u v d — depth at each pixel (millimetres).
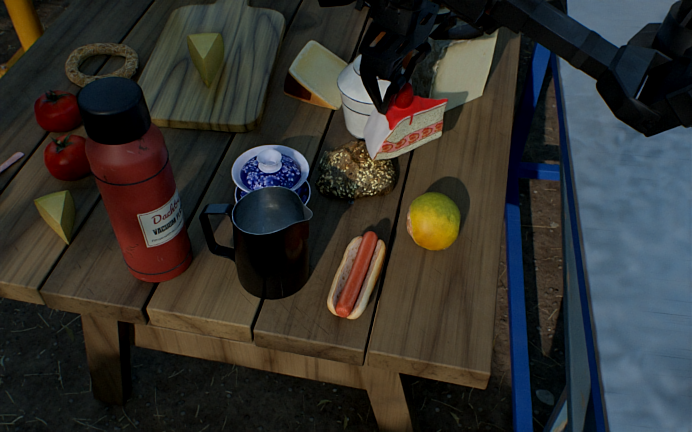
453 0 710
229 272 852
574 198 1043
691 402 802
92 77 1095
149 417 1539
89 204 929
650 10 1389
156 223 765
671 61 729
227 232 898
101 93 671
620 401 801
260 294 816
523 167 1806
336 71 1114
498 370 1630
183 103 1052
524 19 709
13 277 844
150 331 1369
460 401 1574
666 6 1400
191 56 1118
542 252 1879
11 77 1121
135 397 1572
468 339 789
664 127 689
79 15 1250
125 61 1138
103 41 1195
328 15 1262
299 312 812
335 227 906
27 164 981
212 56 1076
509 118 1064
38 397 1570
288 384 1598
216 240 888
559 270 1837
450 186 961
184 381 1600
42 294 834
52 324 1705
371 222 913
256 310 816
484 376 764
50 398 1568
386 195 948
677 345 854
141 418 1537
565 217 1346
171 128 1040
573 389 1091
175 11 1230
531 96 1628
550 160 2134
